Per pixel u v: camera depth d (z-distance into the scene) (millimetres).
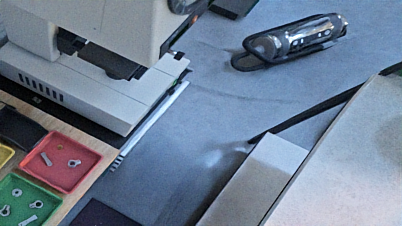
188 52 2280
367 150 1147
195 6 726
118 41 740
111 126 1264
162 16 639
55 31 1064
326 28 2054
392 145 1155
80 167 1079
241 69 2054
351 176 1115
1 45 1563
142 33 675
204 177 1980
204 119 2110
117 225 1853
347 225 1060
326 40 2112
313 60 2276
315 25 2051
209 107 2140
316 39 2068
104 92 1191
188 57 2267
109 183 1954
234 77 2220
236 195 1715
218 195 1719
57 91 1222
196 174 1985
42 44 1136
